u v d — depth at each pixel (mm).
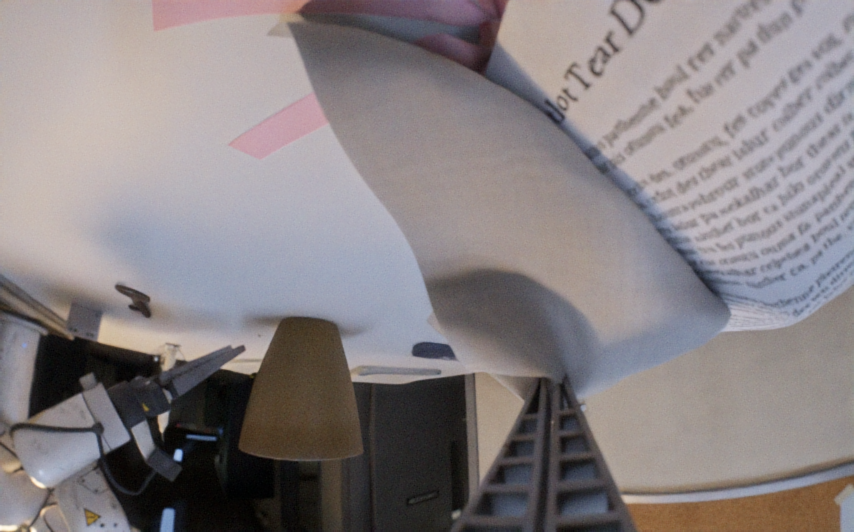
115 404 232
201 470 4595
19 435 126
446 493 1954
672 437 561
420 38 81
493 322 98
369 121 69
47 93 60
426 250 102
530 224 80
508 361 92
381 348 548
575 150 68
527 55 60
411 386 2057
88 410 200
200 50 73
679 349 75
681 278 68
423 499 1808
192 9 59
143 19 56
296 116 106
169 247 191
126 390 251
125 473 3124
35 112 64
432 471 1939
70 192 117
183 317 366
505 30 58
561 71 57
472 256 100
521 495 56
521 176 71
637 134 55
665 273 68
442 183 81
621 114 54
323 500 1718
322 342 344
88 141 91
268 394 293
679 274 68
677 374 596
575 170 67
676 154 52
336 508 1575
